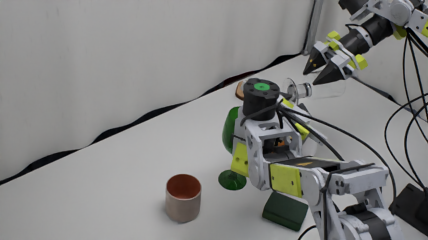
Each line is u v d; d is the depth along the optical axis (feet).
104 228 2.997
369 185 1.520
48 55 3.004
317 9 4.970
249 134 2.247
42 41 2.918
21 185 3.212
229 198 3.354
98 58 3.357
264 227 3.158
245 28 4.457
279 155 2.238
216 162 3.662
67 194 3.202
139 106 3.951
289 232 3.141
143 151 3.676
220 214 3.218
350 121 4.327
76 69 3.172
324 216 1.576
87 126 3.549
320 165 1.853
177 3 3.599
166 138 3.840
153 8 3.477
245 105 2.341
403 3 2.701
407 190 3.554
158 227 3.061
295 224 3.112
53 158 3.831
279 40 5.037
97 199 3.201
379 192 1.634
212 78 4.469
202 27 3.896
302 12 4.979
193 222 3.132
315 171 1.640
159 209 3.194
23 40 2.815
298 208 3.198
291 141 2.304
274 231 3.137
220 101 4.370
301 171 1.790
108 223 3.036
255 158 2.227
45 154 3.482
